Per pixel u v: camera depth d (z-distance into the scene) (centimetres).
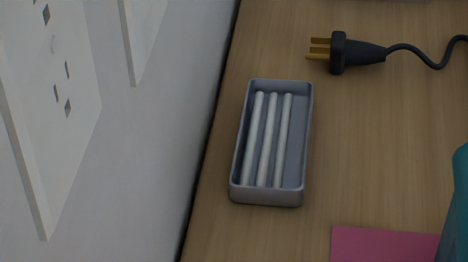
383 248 51.1
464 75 63.7
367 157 57.4
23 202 26.1
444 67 64.6
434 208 53.6
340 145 58.4
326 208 54.0
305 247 51.6
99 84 33.5
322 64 65.6
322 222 53.1
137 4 36.9
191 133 55.7
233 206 54.5
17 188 25.5
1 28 22.3
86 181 32.6
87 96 30.4
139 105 40.5
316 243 51.8
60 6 26.9
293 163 57.0
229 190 55.6
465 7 70.7
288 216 53.6
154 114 44.0
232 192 54.0
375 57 63.3
